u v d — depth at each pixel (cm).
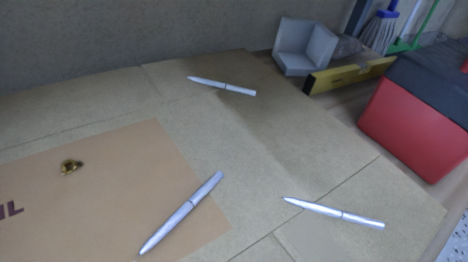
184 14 56.4
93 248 24.7
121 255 24.8
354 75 64.5
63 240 24.6
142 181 31.5
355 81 67.1
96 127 36.5
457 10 154.3
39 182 28.6
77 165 30.8
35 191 27.7
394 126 45.9
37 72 45.6
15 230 24.0
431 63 41.2
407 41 142.5
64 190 28.6
